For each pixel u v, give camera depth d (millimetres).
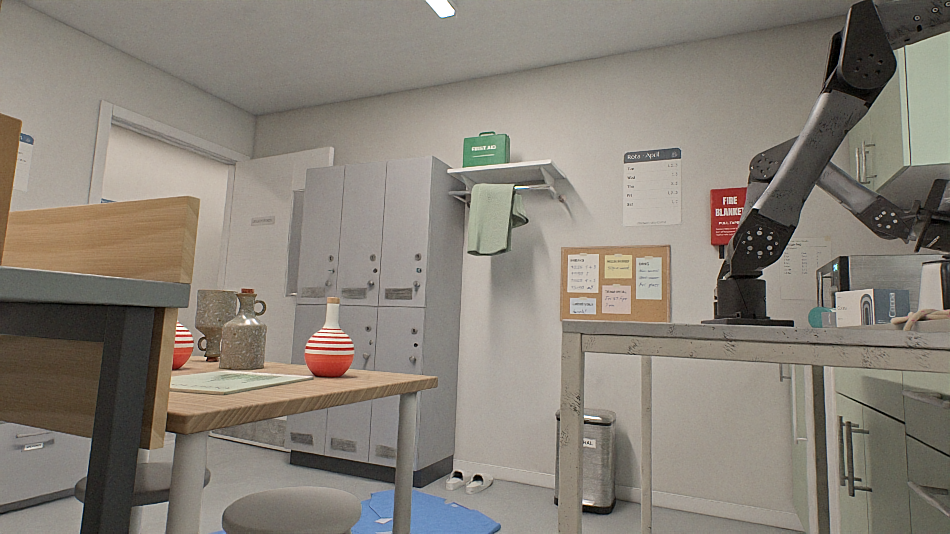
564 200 3054
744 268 708
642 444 1407
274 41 3052
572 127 3096
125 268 689
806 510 2072
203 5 2729
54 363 726
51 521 2169
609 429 2557
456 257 3199
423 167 2949
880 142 2038
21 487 2253
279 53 3188
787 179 716
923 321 843
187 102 3646
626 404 2783
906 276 1942
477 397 3131
